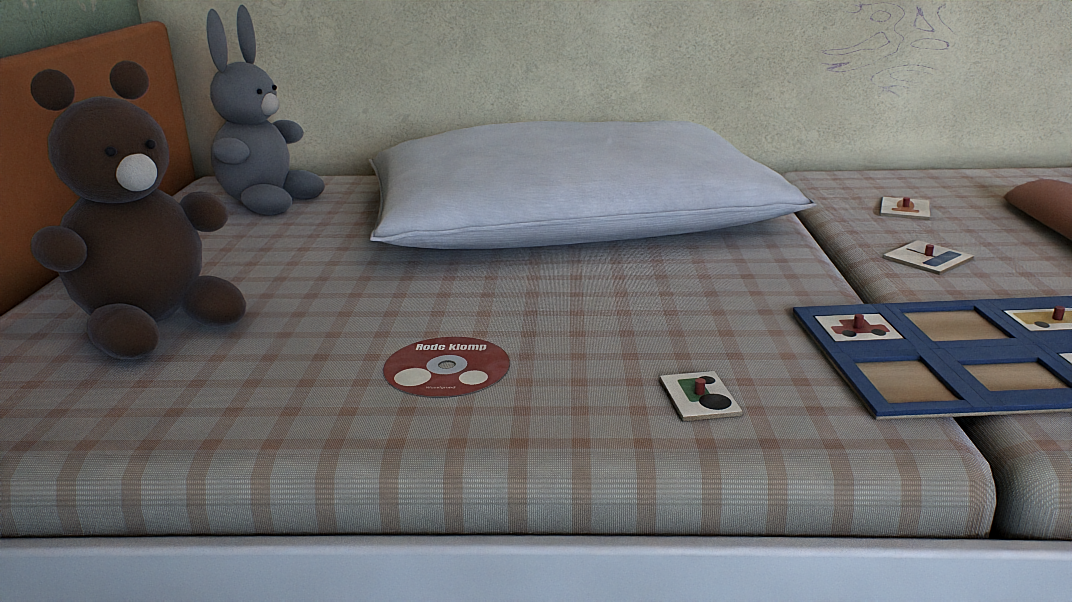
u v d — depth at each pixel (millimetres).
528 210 1036
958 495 661
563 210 1045
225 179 1236
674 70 1421
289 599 680
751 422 720
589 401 755
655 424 720
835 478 663
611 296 963
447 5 1388
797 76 1421
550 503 669
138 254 838
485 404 753
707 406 735
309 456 687
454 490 671
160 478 677
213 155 1235
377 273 1036
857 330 855
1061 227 1088
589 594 672
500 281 1007
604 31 1398
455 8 1389
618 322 901
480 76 1432
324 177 1425
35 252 797
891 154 1470
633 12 1385
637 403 751
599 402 753
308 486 674
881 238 1119
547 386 780
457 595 675
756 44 1401
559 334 877
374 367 819
